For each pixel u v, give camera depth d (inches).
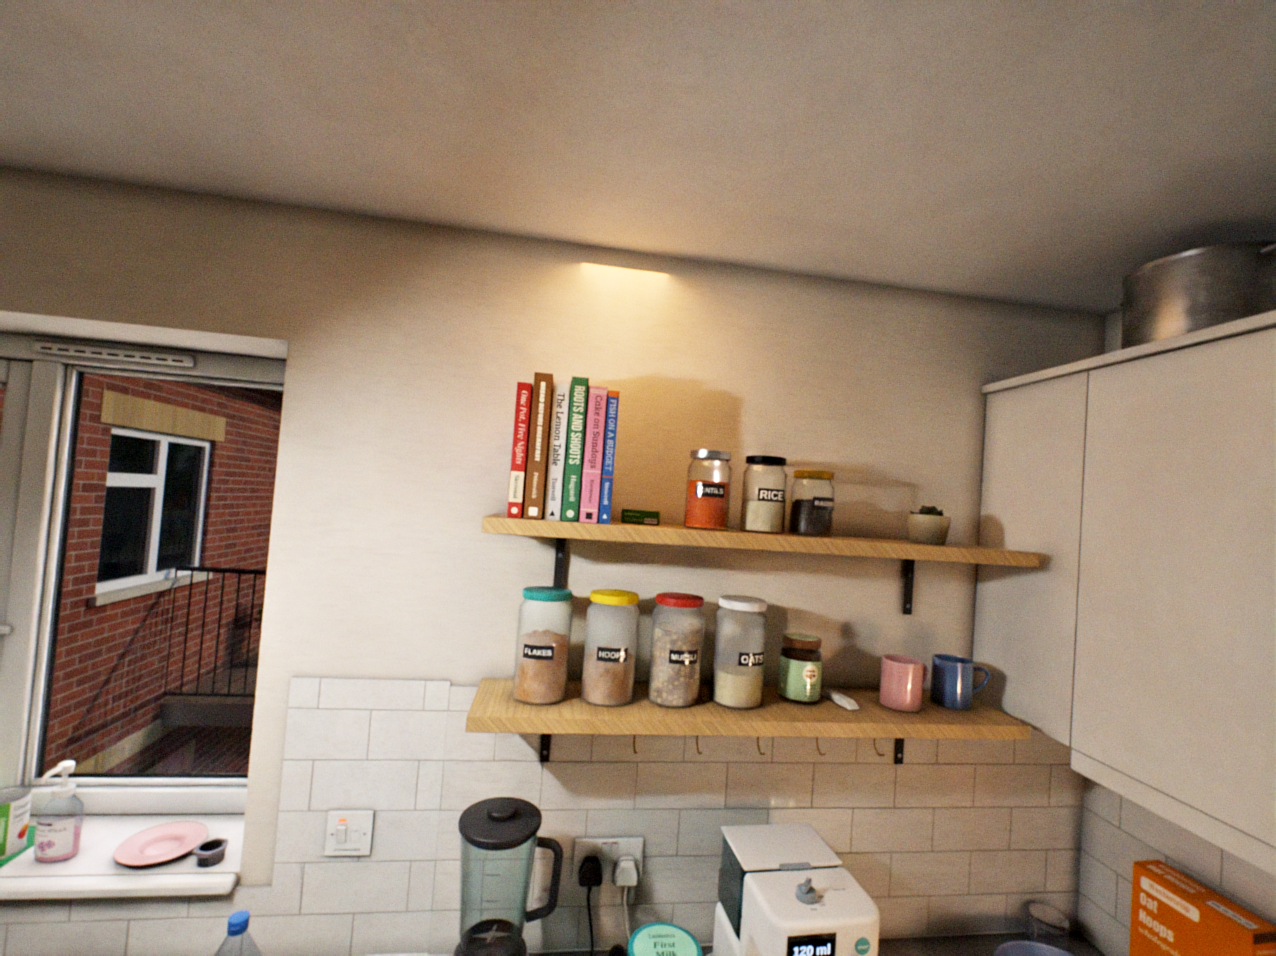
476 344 47.80
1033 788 54.07
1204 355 36.01
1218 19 23.77
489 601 47.55
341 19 27.04
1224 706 33.54
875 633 52.48
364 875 45.36
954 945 51.26
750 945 39.05
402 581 46.58
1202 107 28.64
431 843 46.13
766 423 51.35
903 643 52.86
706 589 50.25
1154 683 37.47
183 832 47.72
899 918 51.85
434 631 46.86
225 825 50.04
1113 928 51.08
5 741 49.23
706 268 50.82
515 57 28.62
